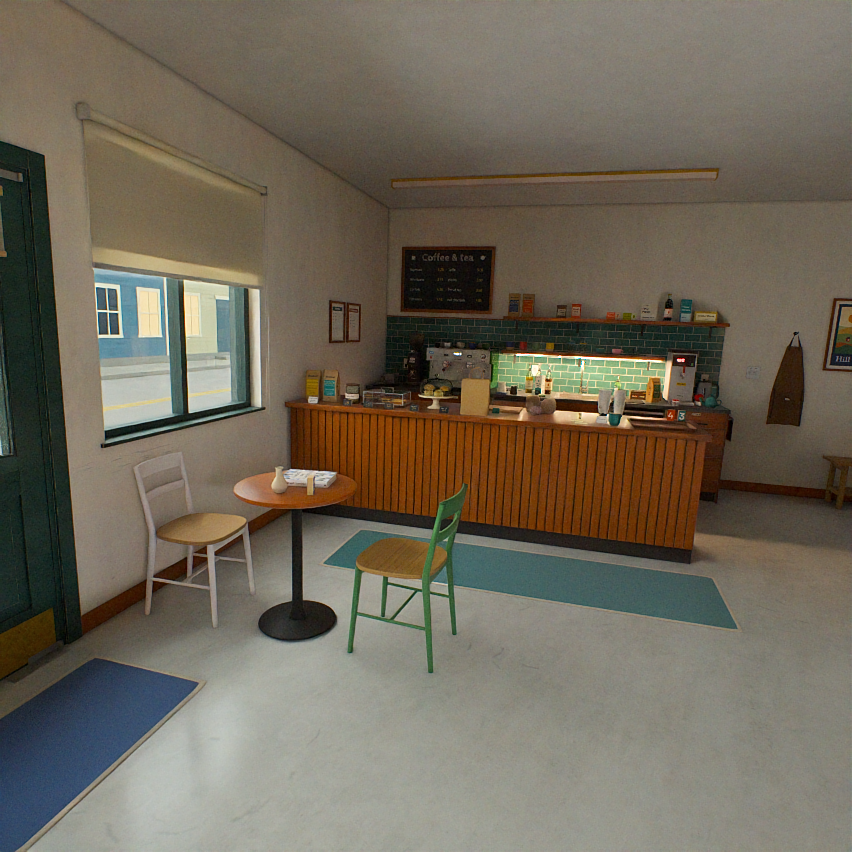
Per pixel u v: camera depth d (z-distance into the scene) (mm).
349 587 3311
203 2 2311
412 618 2985
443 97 3189
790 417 5480
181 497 3326
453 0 2236
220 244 3451
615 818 1791
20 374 2305
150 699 2263
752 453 5654
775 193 4978
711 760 2052
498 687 2433
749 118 3312
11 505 2326
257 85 3115
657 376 5772
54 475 2477
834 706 2380
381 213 6055
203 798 1808
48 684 2327
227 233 3510
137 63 2741
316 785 1878
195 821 1723
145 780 1869
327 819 1749
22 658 2414
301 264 4475
